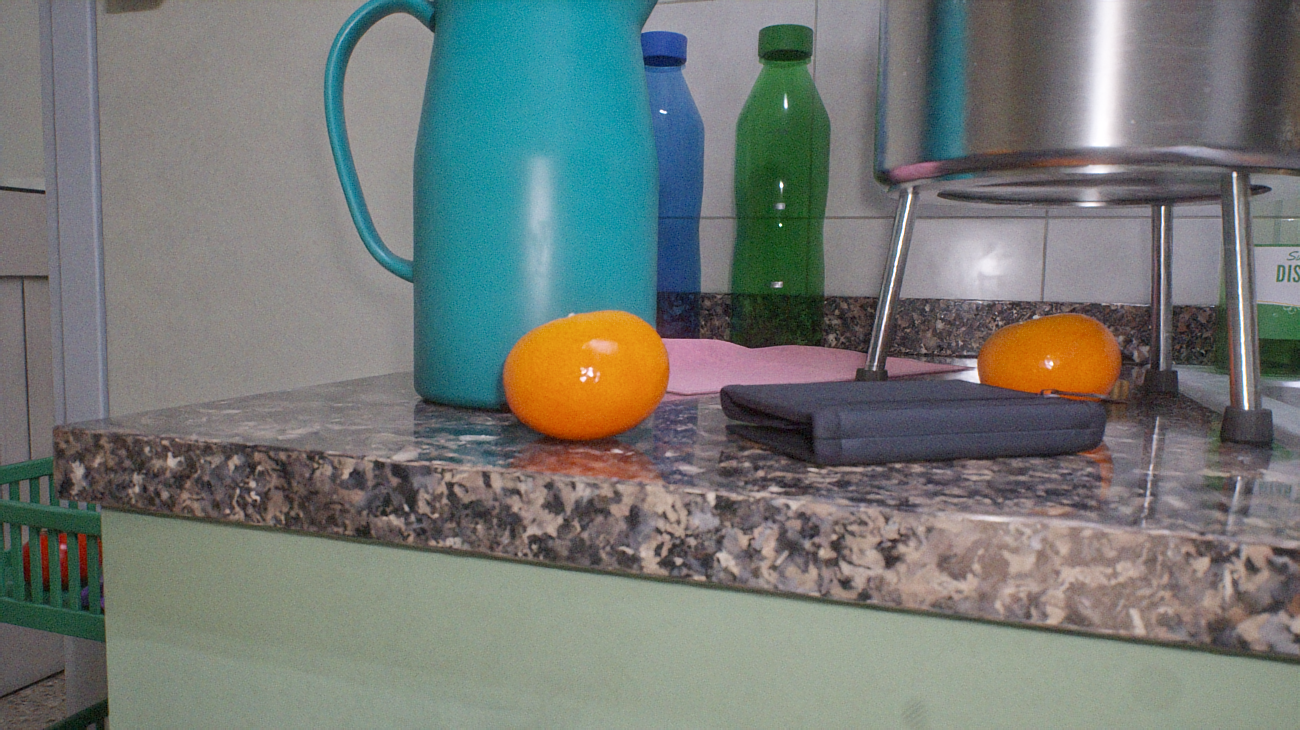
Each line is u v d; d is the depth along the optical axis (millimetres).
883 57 480
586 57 427
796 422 343
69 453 369
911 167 450
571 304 427
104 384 1148
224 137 1068
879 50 492
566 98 421
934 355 822
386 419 404
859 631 291
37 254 2056
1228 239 393
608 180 431
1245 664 257
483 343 427
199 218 1089
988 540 259
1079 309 781
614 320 353
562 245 423
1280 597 237
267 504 339
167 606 383
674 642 311
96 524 731
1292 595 236
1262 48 371
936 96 431
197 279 1097
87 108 1114
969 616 263
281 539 361
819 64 837
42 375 2095
